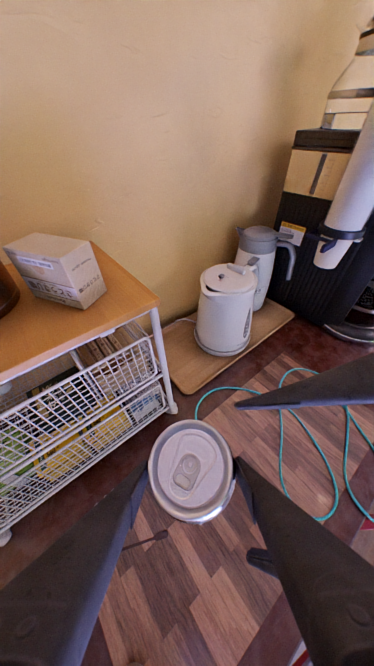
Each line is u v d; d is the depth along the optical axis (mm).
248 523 359
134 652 275
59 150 326
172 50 343
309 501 377
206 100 415
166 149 419
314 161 493
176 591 310
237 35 388
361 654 51
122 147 373
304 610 64
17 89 271
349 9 498
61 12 260
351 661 51
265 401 162
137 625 290
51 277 232
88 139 339
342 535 347
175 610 298
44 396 311
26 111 285
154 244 519
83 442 395
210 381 553
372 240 477
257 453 432
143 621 292
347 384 146
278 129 561
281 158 625
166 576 320
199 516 129
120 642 281
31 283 257
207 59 379
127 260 498
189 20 336
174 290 651
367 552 1015
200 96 405
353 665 51
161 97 368
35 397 244
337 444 440
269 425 470
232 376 561
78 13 268
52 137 314
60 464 368
